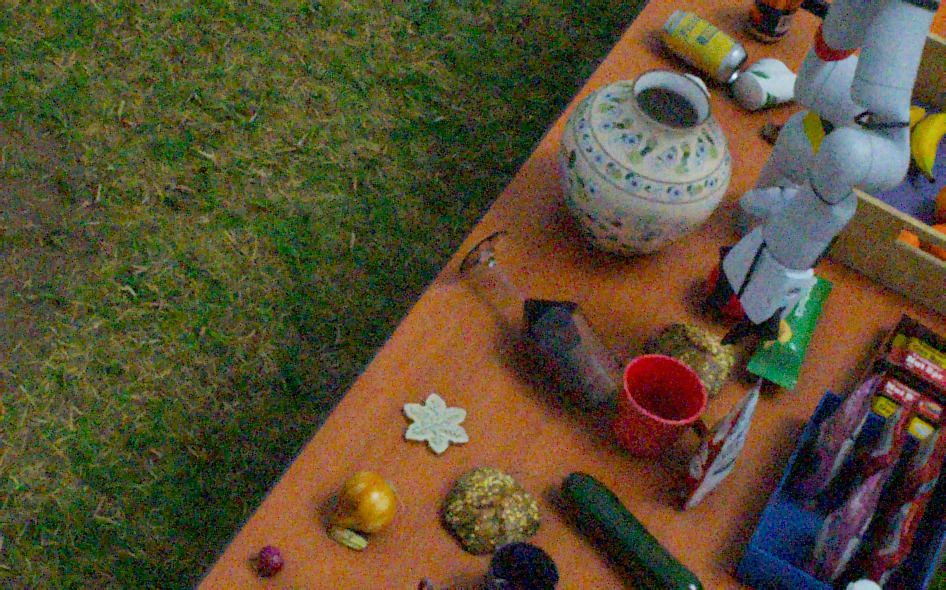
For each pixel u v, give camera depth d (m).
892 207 3.108
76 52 4.129
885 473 2.760
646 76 2.971
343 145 4.144
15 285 3.758
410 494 2.760
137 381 3.695
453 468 2.801
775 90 3.329
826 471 2.841
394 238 4.030
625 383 2.827
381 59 4.311
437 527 2.739
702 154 2.960
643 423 2.819
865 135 2.659
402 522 2.731
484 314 2.973
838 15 2.811
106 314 3.766
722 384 2.974
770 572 2.763
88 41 4.154
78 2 4.212
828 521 2.794
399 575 2.682
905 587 2.819
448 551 2.721
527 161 3.171
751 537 2.807
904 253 3.136
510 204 3.110
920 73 3.415
